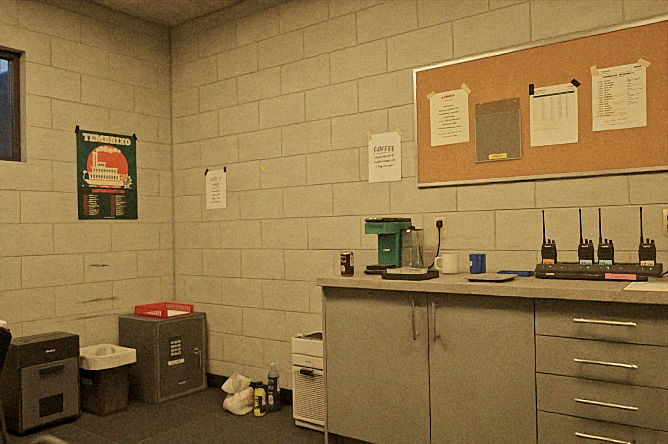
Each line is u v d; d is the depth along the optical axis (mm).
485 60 2783
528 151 2659
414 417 2396
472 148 2827
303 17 3505
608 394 1938
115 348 3653
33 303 3420
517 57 2687
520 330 2122
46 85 3515
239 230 3858
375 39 3186
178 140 4250
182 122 4221
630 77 2394
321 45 3420
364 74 3233
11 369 3112
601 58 2464
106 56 3860
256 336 3766
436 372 2333
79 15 3704
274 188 3660
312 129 3466
